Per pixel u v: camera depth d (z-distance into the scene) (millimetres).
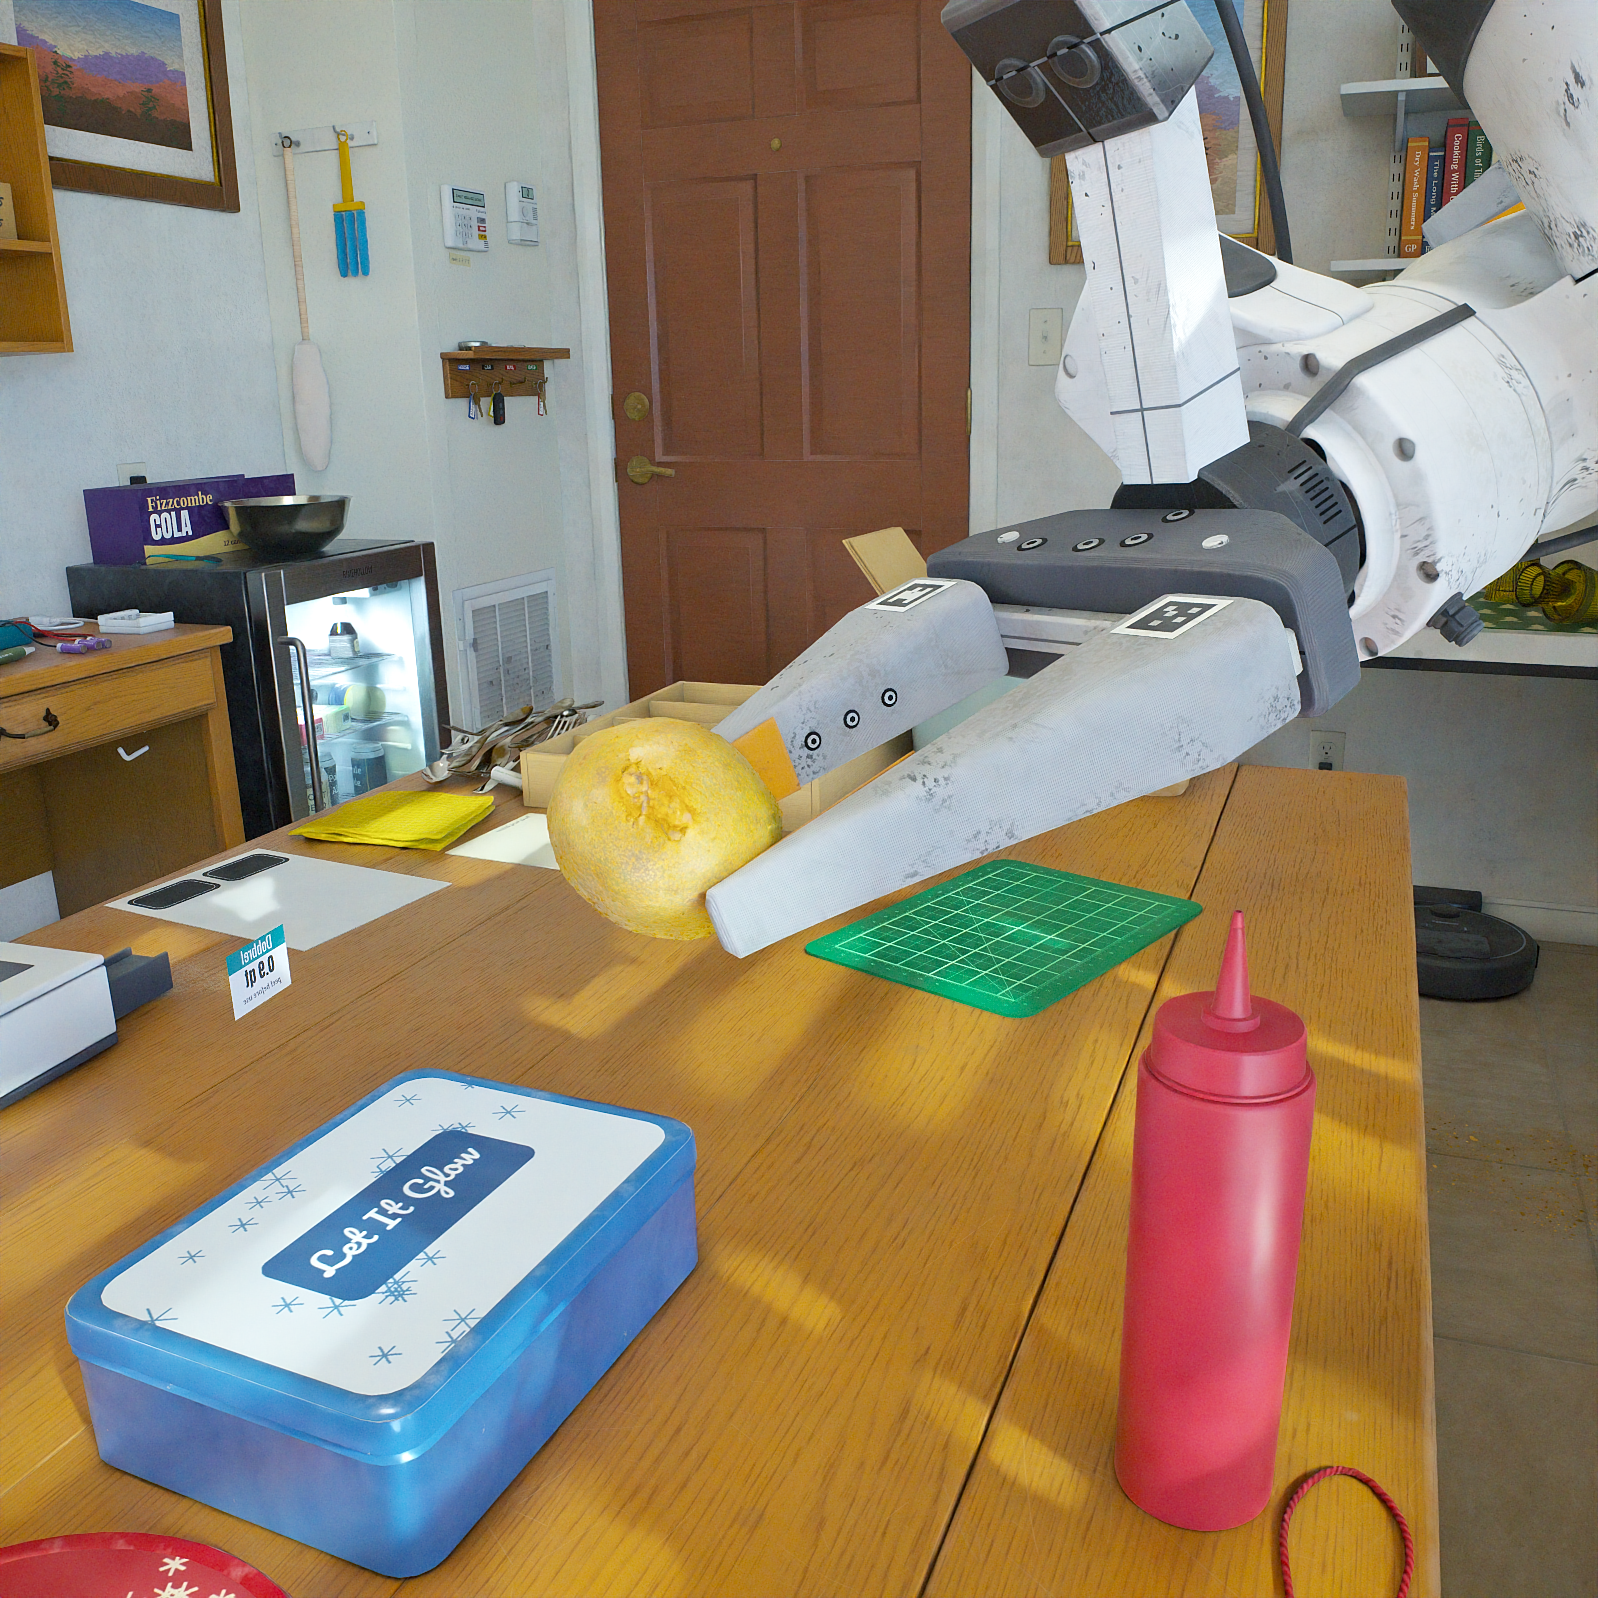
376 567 2603
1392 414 327
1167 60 296
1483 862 2879
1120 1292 579
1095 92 303
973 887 1046
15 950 810
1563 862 2821
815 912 269
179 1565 431
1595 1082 2286
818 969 911
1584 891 2821
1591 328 337
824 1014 845
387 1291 485
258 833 2491
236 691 2423
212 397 2863
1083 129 315
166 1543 438
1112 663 278
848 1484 480
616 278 3232
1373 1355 536
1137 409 337
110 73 2533
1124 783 275
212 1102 753
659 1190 561
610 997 876
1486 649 2115
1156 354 326
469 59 2936
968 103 2852
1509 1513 1413
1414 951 920
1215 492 330
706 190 3110
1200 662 270
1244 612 279
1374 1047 785
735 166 3062
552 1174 557
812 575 3264
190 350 2797
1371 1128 700
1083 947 930
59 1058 775
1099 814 1222
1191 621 282
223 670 2421
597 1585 440
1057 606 346
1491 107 330
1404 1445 489
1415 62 2405
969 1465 489
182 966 936
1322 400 334
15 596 2475
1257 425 345
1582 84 303
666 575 3399
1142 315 326
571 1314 508
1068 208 2816
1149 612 294
